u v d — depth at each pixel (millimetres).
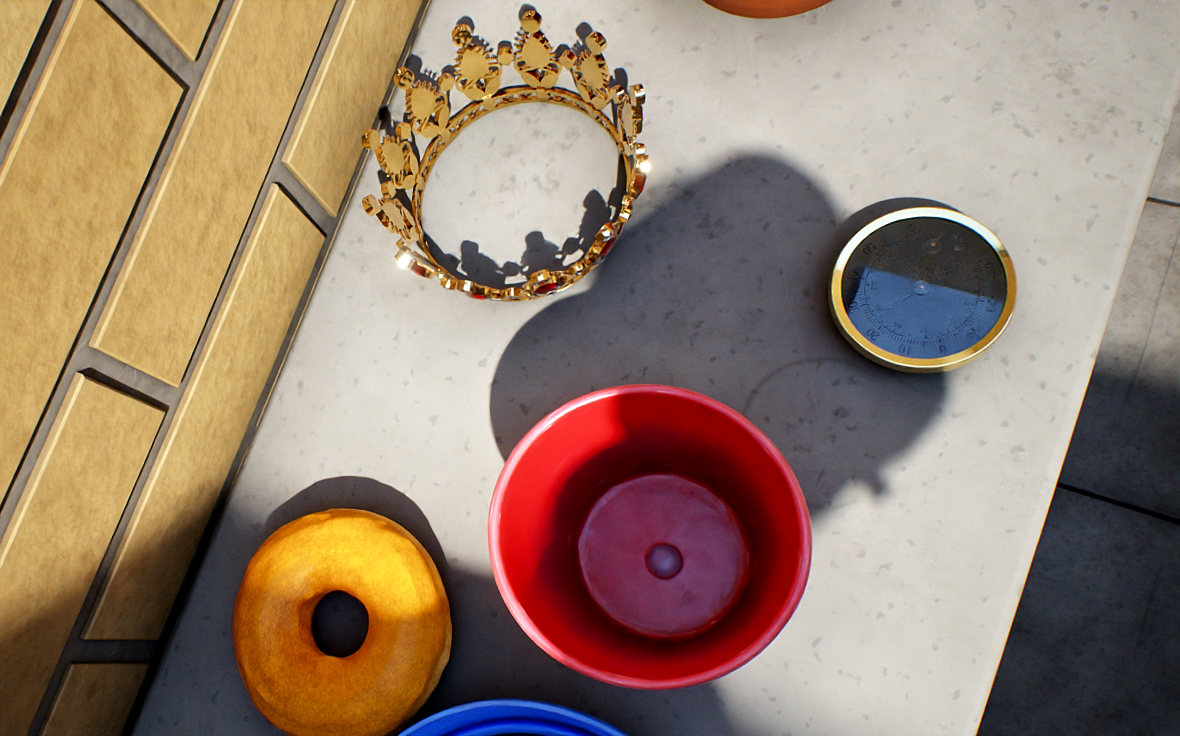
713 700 440
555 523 441
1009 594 417
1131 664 970
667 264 488
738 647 360
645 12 521
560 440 402
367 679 449
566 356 493
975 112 462
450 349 511
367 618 493
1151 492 996
